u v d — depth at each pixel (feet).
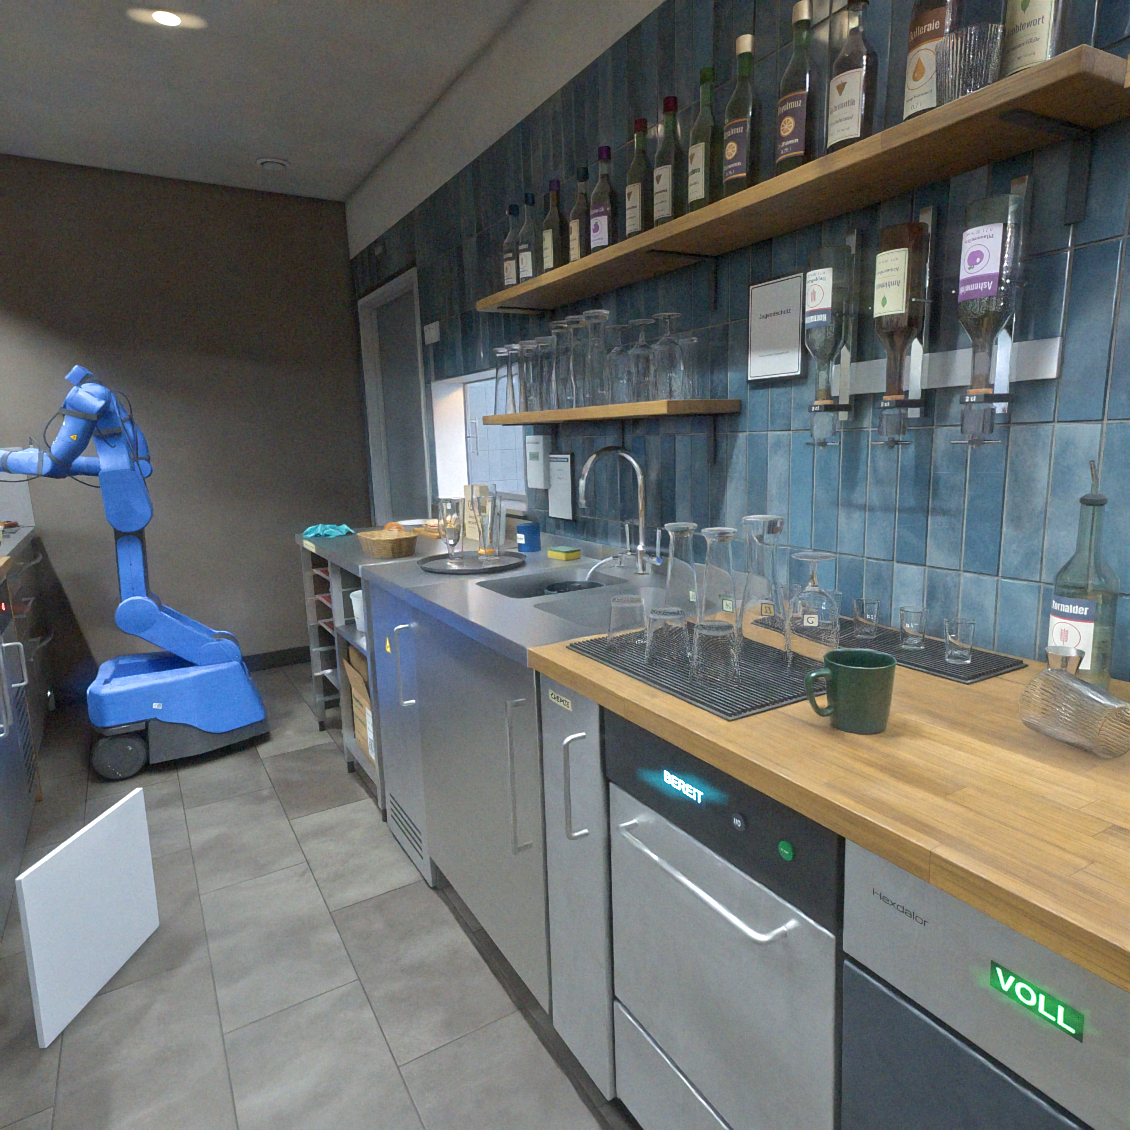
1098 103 3.299
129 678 9.912
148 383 12.670
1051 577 3.955
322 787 9.321
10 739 7.789
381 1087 5.048
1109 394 3.650
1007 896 2.126
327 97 9.678
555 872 4.752
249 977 6.110
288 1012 5.725
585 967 4.543
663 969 3.875
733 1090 3.490
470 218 9.407
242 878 7.470
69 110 9.979
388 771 7.983
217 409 13.234
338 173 12.378
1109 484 3.685
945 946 2.436
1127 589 3.672
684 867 3.610
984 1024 2.356
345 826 8.367
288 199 13.378
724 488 5.988
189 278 12.773
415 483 13.278
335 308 14.004
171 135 10.780
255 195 13.111
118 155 11.493
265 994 5.918
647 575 6.716
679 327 6.237
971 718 3.311
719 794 3.297
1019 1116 2.286
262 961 6.285
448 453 11.490
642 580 6.539
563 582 6.998
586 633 4.880
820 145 4.874
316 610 10.807
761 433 5.584
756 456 5.648
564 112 7.345
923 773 2.811
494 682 5.208
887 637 4.481
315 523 14.329
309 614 10.765
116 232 12.195
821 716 3.224
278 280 13.459
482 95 8.757
